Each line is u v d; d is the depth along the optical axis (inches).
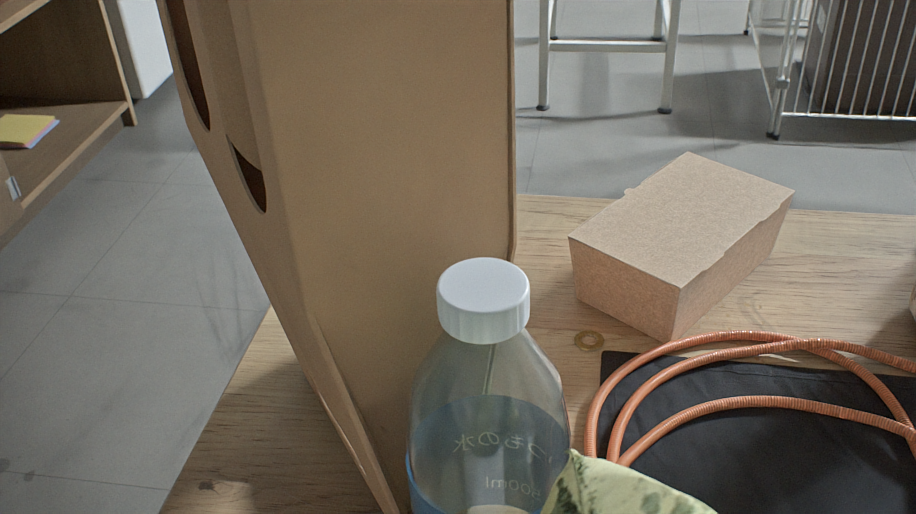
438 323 14.76
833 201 79.61
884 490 19.32
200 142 17.20
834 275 25.52
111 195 85.41
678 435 20.82
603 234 23.77
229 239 78.52
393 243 13.03
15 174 83.25
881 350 22.92
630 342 23.55
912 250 26.33
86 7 89.37
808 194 80.70
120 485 56.50
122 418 61.28
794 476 19.72
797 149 87.32
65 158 85.38
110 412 61.80
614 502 10.63
